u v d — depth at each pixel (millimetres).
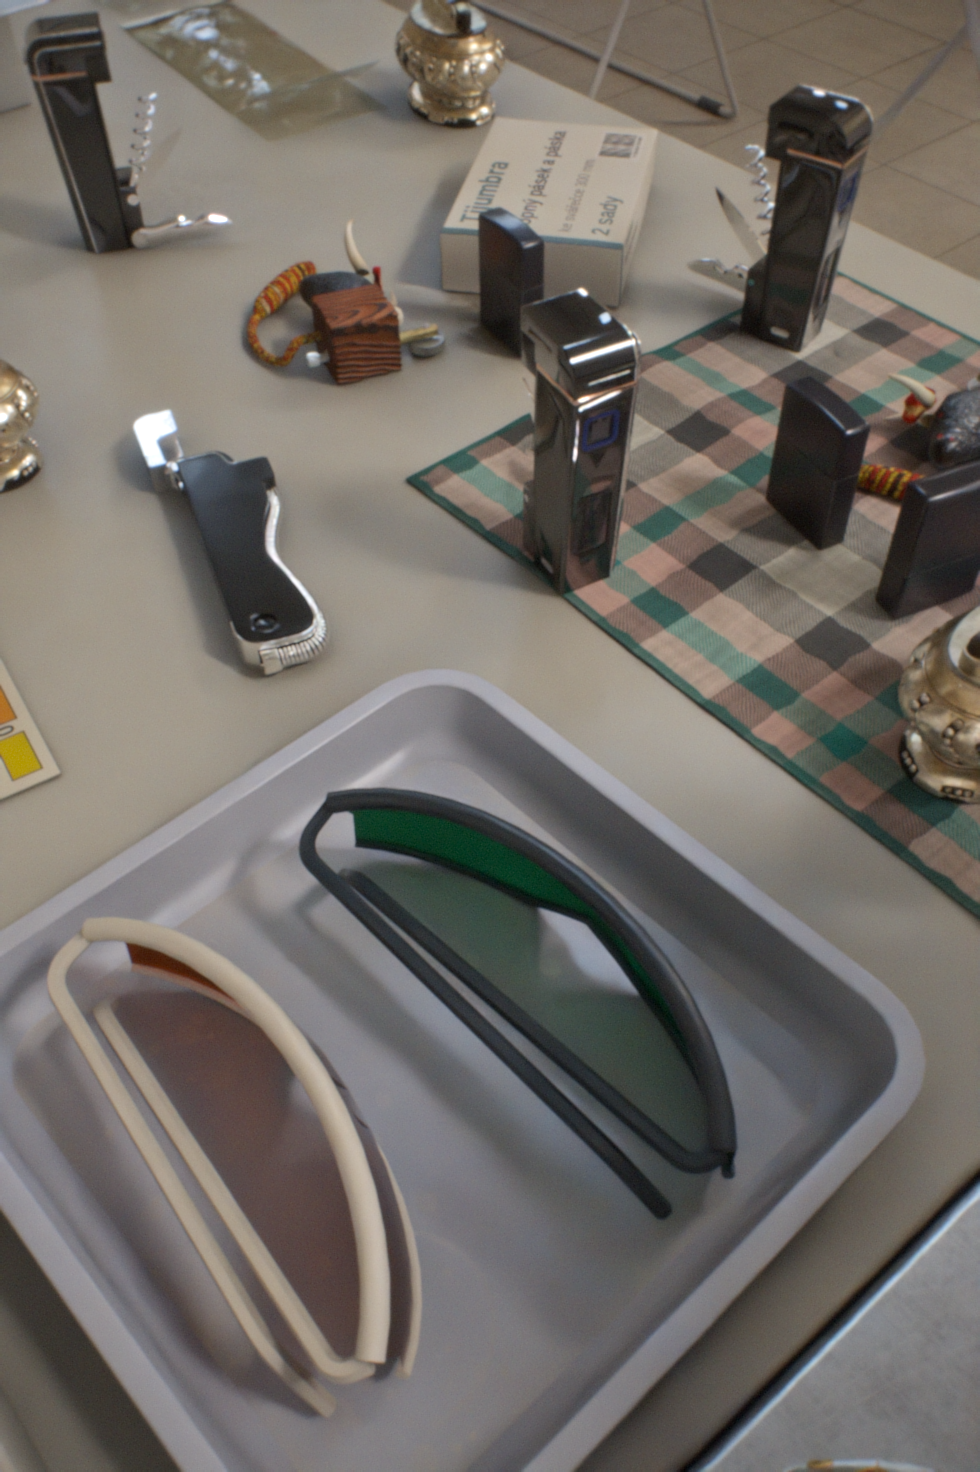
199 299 648
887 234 2475
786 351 607
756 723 455
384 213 703
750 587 500
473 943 396
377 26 873
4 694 470
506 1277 331
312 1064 319
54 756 452
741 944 386
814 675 470
